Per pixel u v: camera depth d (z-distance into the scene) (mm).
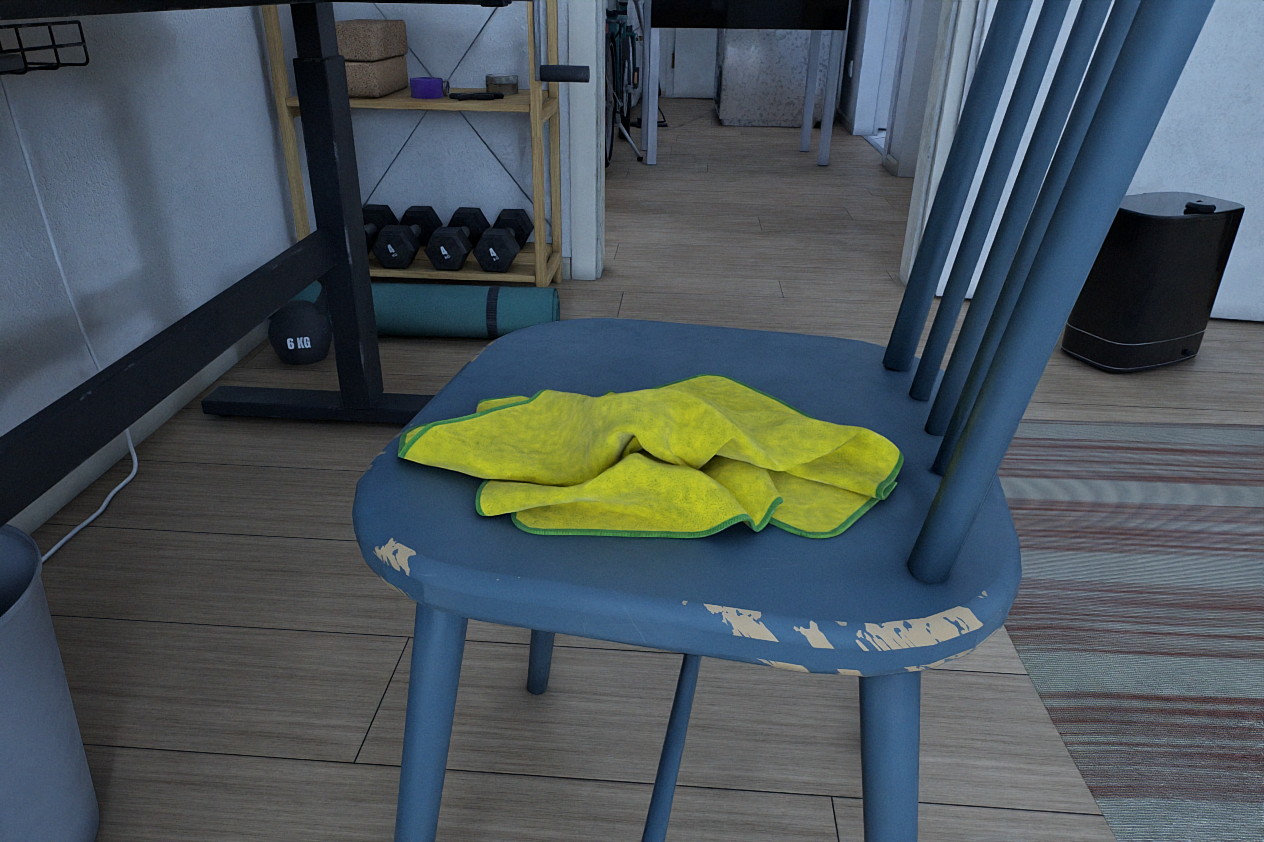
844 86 5058
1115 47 421
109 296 1425
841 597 432
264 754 906
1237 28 1872
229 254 1794
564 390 645
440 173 2264
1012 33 587
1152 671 1029
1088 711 972
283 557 1212
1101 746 928
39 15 714
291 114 1940
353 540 1251
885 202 3237
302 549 1230
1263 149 1959
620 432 487
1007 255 531
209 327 1049
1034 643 1072
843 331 2032
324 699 976
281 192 2012
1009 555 467
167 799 855
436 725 549
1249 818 848
